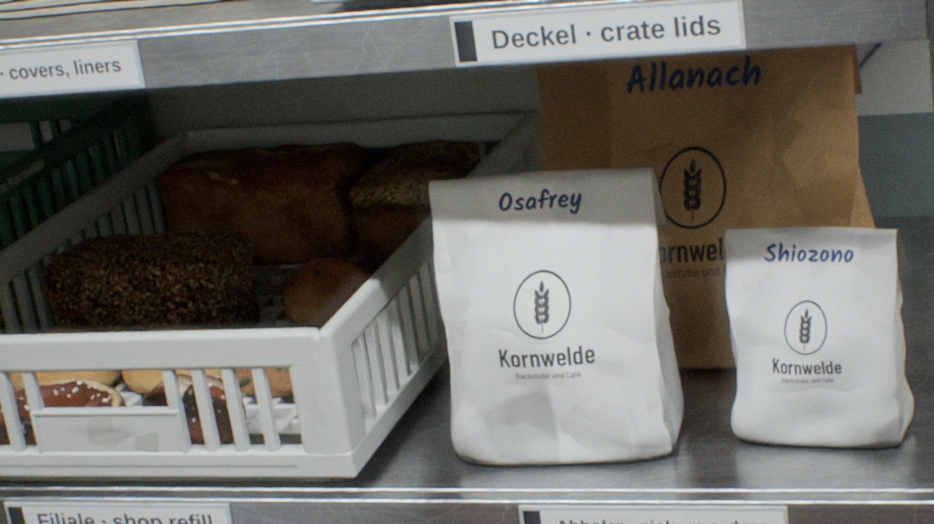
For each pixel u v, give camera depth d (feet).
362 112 6.648
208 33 4.404
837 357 4.568
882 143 6.210
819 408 4.646
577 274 4.636
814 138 5.004
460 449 4.842
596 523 4.602
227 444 5.108
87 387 5.324
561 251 4.653
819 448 4.697
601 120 5.187
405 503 4.735
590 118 5.191
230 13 4.540
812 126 5.013
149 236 5.843
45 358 4.900
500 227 4.701
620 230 4.636
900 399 4.582
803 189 4.989
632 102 5.180
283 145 6.541
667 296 5.130
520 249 4.680
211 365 4.777
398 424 5.170
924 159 6.193
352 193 6.017
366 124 6.548
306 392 4.735
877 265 4.549
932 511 4.375
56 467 5.018
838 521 4.446
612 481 4.674
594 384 4.654
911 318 5.407
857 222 5.208
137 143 6.702
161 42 4.443
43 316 5.856
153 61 4.467
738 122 5.078
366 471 4.913
